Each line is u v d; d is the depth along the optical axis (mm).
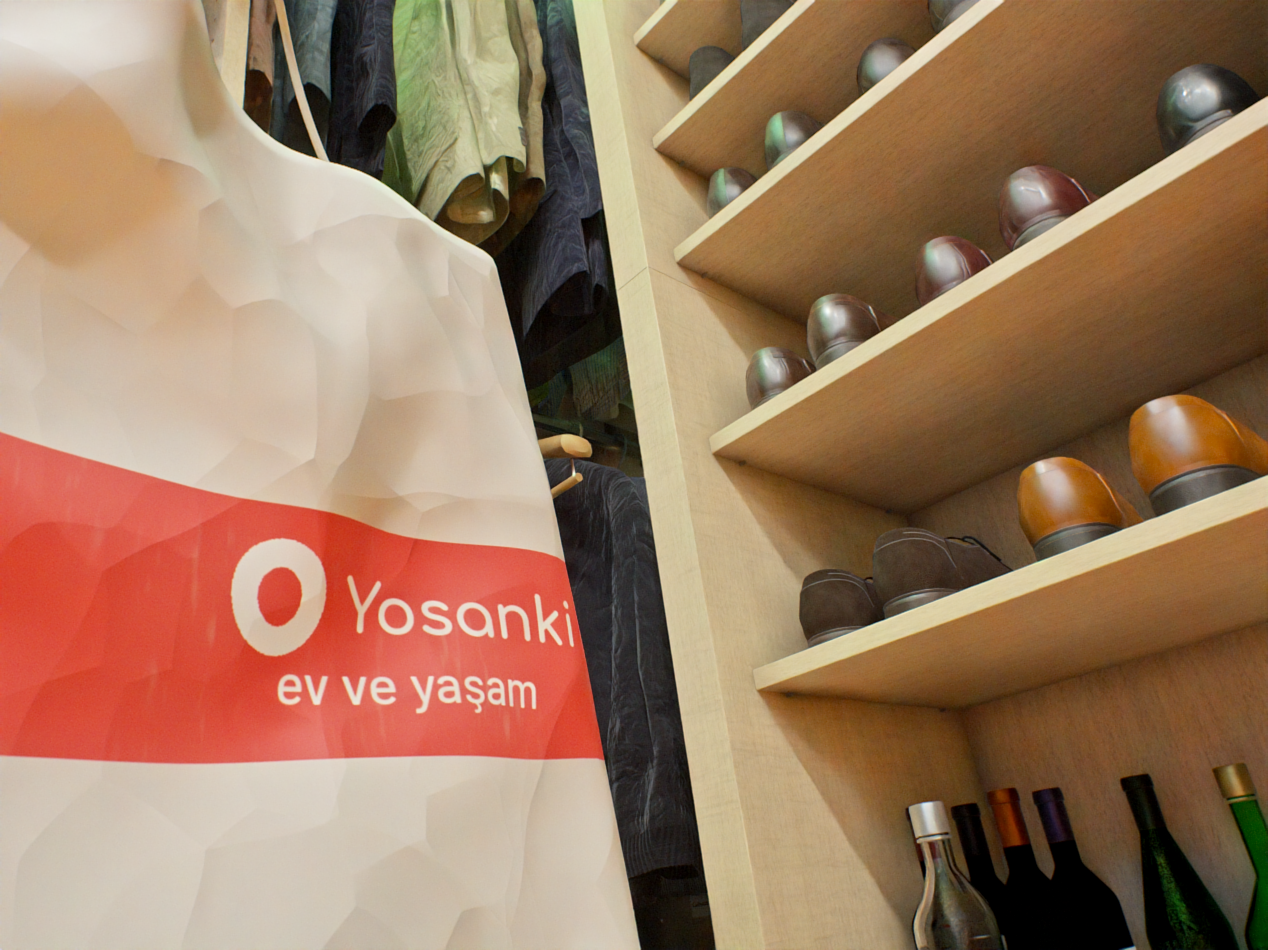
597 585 1178
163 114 389
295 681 394
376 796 384
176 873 326
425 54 1448
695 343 1192
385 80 1155
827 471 1202
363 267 495
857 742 1074
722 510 1084
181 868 328
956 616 843
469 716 430
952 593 913
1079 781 1127
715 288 1282
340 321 466
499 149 1239
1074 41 999
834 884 951
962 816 1068
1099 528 814
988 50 995
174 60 399
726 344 1241
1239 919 983
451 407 496
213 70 453
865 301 1375
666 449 1093
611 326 1478
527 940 409
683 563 1034
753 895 875
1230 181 792
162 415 388
